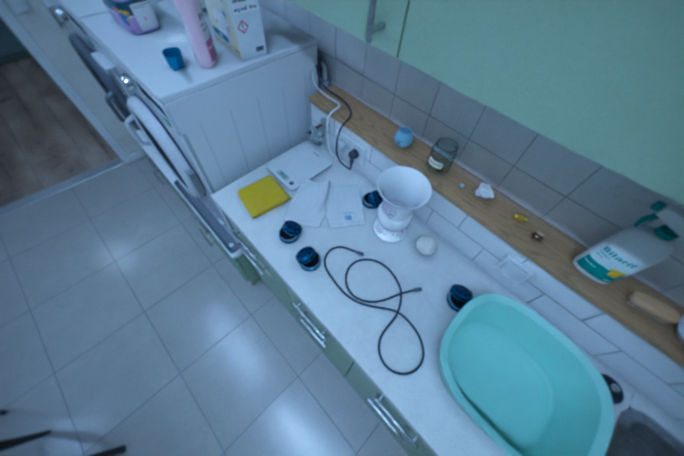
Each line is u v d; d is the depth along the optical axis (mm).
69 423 1391
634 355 720
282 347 1612
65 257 1853
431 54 454
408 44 473
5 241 1899
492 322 828
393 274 914
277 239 974
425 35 444
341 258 946
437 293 894
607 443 594
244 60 900
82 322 1640
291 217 1023
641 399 762
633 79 310
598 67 324
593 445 597
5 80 2851
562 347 710
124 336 1607
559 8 320
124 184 2206
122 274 1806
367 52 950
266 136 1139
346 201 1076
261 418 1427
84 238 1934
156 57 888
